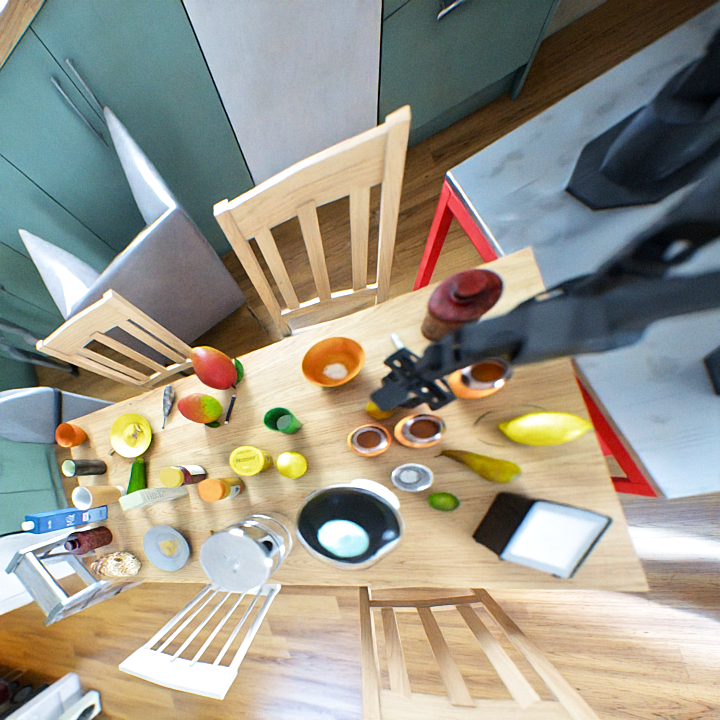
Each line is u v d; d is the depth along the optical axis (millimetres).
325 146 995
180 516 708
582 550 329
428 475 432
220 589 1034
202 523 681
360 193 460
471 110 991
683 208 191
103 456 814
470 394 400
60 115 808
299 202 476
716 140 343
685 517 853
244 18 690
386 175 425
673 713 890
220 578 429
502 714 400
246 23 698
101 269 1364
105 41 691
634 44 834
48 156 897
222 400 635
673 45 369
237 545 413
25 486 1867
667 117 323
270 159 1008
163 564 721
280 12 690
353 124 944
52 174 946
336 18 714
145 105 816
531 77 930
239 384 614
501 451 433
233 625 1572
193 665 655
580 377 433
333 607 1327
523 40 809
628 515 903
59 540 1111
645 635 904
